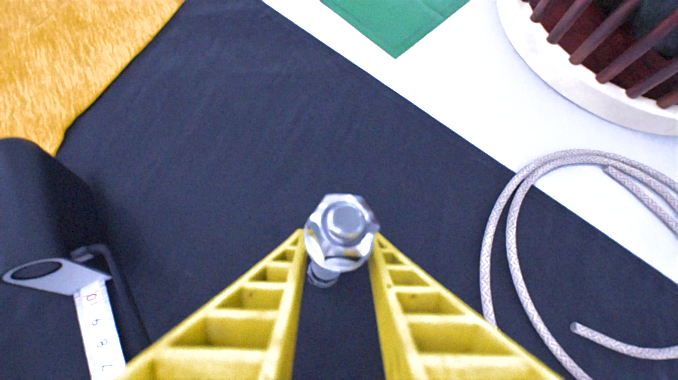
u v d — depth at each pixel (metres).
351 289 0.179
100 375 0.148
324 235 0.093
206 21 0.243
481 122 0.235
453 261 0.191
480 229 0.201
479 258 0.194
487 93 0.247
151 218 0.182
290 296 0.081
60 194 0.147
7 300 0.159
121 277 0.135
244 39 0.240
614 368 0.178
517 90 0.251
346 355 0.165
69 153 0.191
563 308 0.188
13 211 0.127
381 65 0.246
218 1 0.252
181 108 0.212
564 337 0.181
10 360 0.150
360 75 0.239
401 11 0.270
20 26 0.220
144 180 0.190
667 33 0.195
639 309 0.192
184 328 0.067
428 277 0.093
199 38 0.236
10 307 0.158
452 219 0.202
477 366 0.060
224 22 0.244
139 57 0.224
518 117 0.241
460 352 0.075
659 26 0.195
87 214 0.165
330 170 0.206
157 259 0.174
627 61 0.217
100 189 0.185
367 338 0.170
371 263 0.113
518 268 0.189
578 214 0.214
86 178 0.187
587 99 0.244
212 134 0.207
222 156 0.201
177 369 0.060
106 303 0.160
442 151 0.221
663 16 0.198
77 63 0.213
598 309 0.190
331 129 0.218
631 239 0.211
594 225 0.212
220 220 0.185
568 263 0.199
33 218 0.128
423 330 0.073
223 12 0.248
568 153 0.227
